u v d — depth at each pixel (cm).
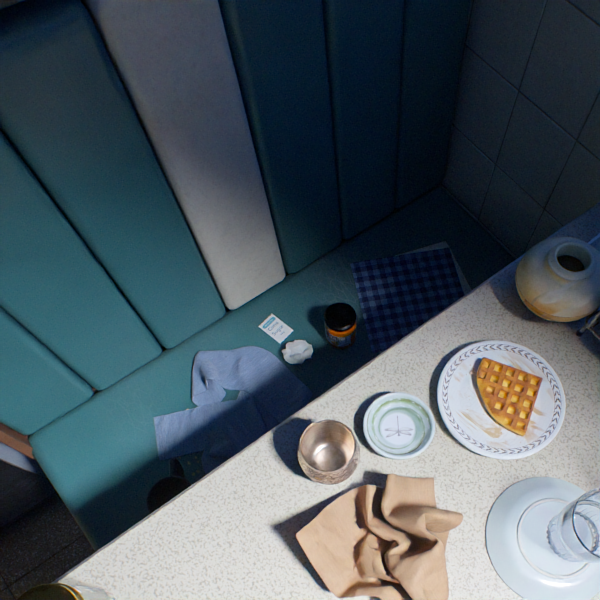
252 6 61.0
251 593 57.3
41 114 55.3
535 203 102.0
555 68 81.6
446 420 63.2
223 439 91.4
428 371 67.5
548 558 58.4
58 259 69.0
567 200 95.4
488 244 110.8
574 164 89.5
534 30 80.5
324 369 99.0
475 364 66.9
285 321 102.0
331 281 105.6
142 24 55.2
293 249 98.3
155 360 98.1
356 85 79.2
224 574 57.9
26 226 63.1
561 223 99.9
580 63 77.9
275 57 67.5
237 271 92.9
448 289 106.1
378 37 75.4
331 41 71.5
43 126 56.3
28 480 120.9
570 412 66.7
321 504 61.0
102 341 84.7
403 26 78.1
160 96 61.9
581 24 74.3
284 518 60.3
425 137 98.8
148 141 66.3
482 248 110.4
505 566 58.7
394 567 53.9
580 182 90.8
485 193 111.8
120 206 69.1
